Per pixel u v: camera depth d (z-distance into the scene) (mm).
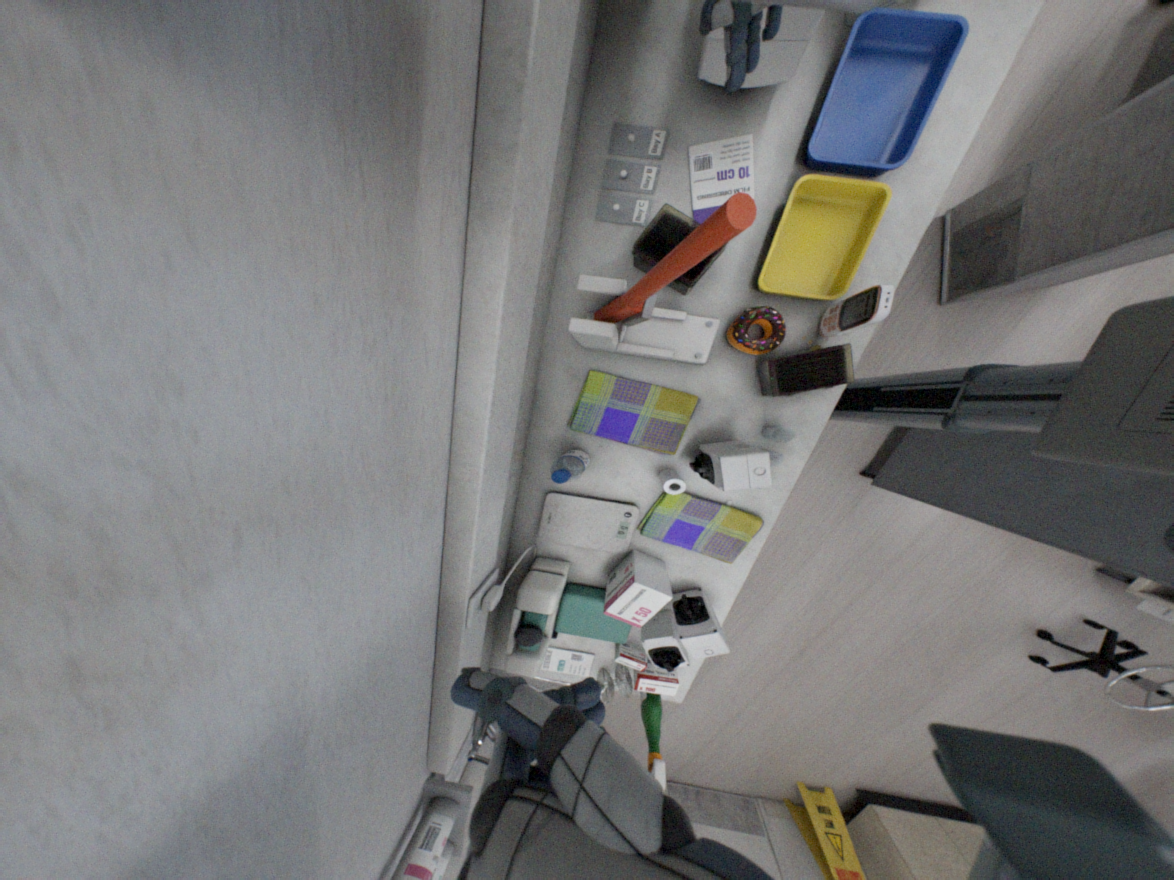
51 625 112
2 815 113
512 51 230
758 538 600
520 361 371
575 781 90
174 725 158
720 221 167
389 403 241
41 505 103
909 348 1241
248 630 182
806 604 1695
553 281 481
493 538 455
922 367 1260
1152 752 1833
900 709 1893
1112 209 739
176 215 114
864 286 448
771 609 1727
